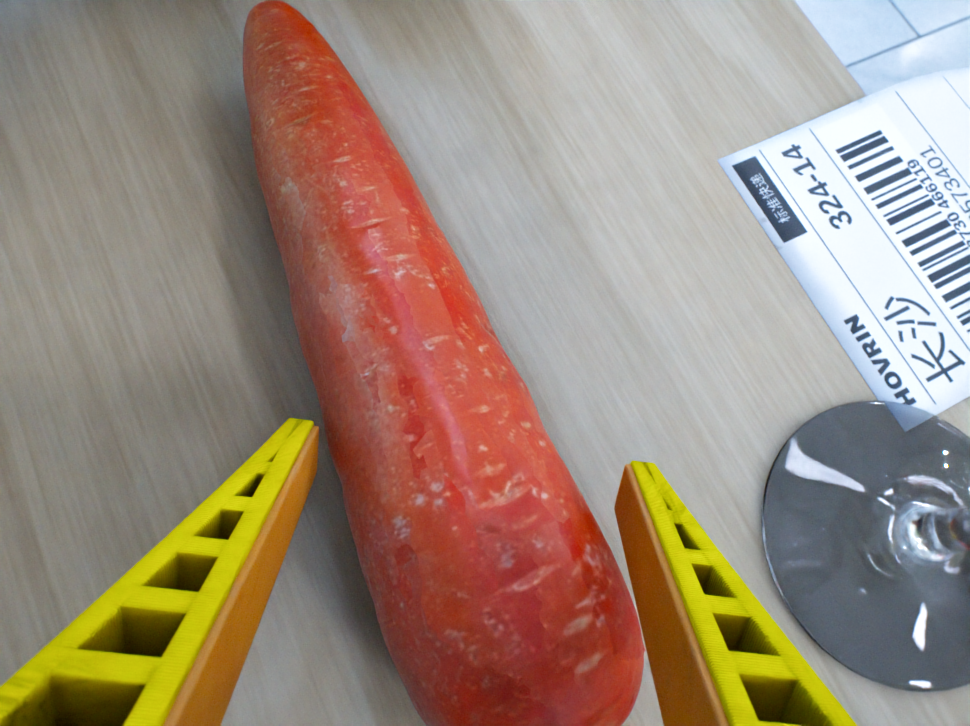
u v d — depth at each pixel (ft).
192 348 0.490
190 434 0.471
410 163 0.553
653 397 0.508
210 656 0.231
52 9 0.569
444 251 0.426
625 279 0.537
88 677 0.212
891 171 0.588
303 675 0.431
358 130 0.445
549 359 0.511
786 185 0.577
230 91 0.559
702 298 0.537
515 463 0.356
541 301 0.525
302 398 0.486
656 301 0.533
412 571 0.340
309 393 0.487
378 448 0.359
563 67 0.596
